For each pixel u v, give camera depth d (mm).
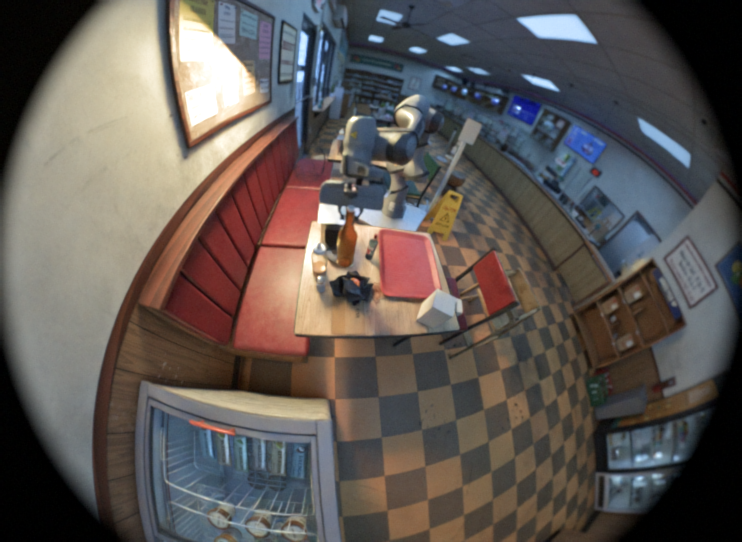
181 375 469
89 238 148
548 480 589
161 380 354
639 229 2594
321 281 675
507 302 855
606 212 3332
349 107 6900
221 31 288
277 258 1115
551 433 936
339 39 3042
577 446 760
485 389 1245
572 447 771
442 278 911
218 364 774
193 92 357
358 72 7116
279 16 569
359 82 7590
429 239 1069
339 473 745
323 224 741
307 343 867
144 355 309
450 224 2127
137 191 288
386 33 3658
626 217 1839
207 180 647
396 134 462
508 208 3593
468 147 5140
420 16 1970
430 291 845
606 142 1934
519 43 1457
